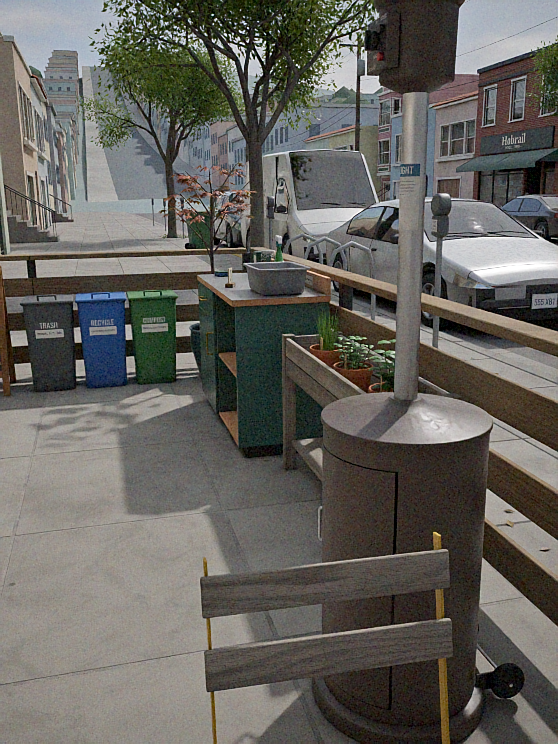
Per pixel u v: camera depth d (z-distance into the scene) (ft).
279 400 12.088
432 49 4.944
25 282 17.384
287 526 9.700
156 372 17.166
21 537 9.483
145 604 7.884
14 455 12.521
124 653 7.042
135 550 9.093
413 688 5.698
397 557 3.633
